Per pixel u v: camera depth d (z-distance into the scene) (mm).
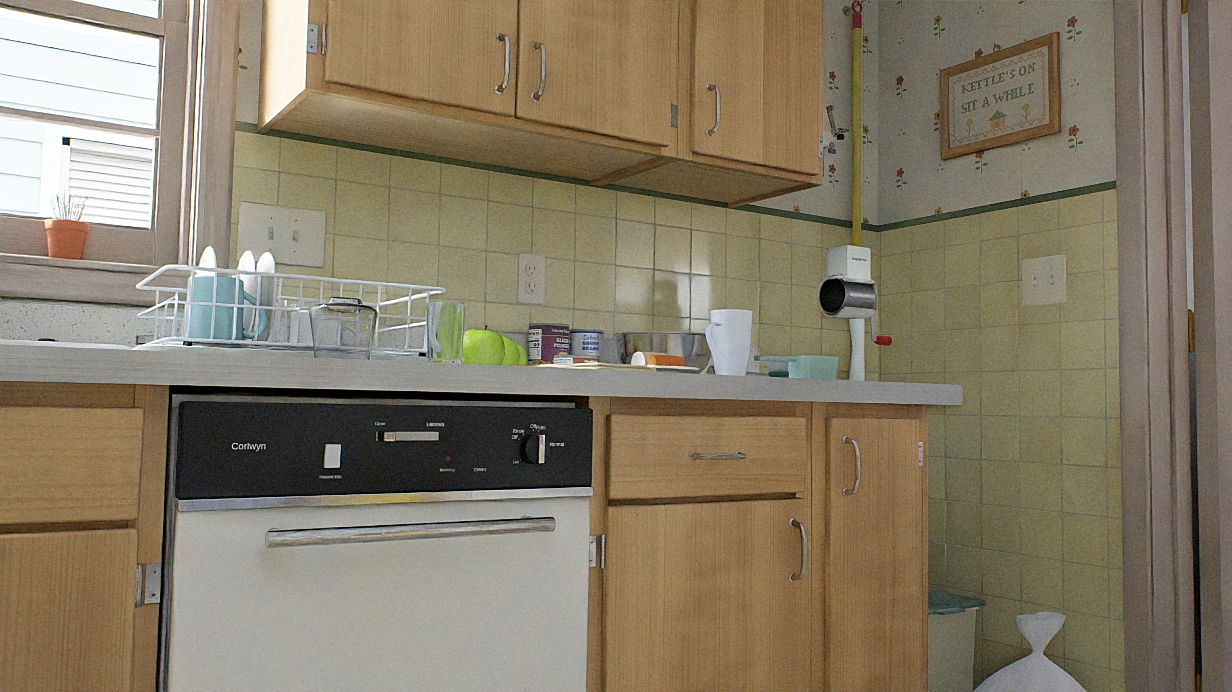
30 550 1147
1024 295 2425
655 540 1618
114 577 1192
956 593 2551
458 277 2126
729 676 1688
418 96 1732
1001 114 2501
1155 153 2218
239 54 1903
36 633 1146
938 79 2684
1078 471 2289
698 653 1655
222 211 1856
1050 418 2355
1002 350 2473
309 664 1302
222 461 1252
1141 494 2154
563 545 1516
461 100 1775
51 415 1164
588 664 1563
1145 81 2210
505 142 1992
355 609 1338
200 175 1846
